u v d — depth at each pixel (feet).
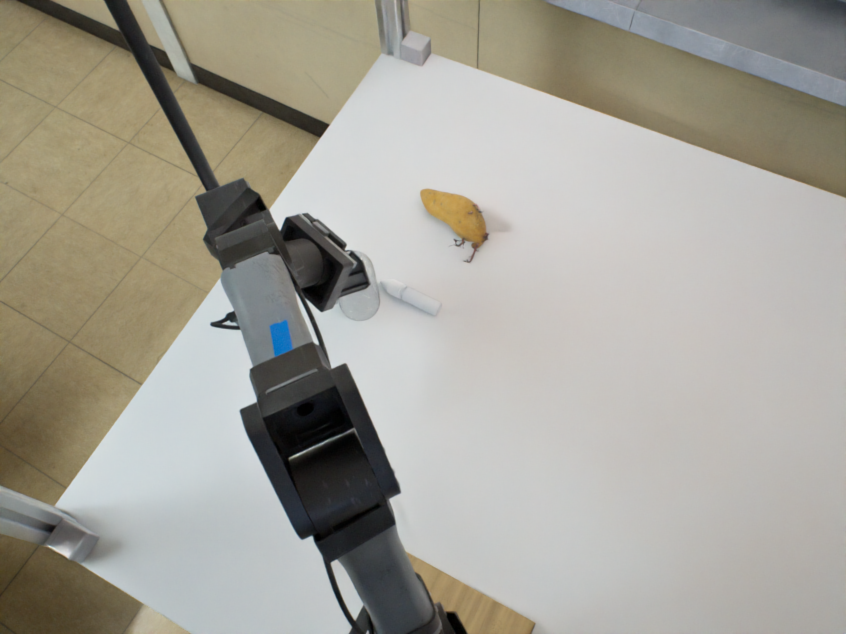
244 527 3.024
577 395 3.203
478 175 3.745
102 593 5.508
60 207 7.088
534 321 3.370
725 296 3.379
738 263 3.450
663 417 3.142
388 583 2.087
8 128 7.555
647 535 2.934
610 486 3.025
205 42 6.988
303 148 7.265
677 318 3.342
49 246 6.896
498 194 3.688
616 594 2.844
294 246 2.681
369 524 1.887
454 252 3.552
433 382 3.262
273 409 1.749
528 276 3.474
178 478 3.128
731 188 3.635
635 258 3.489
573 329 3.342
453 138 3.857
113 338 6.440
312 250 2.725
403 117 3.936
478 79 4.027
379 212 3.675
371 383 3.274
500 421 3.168
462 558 2.928
